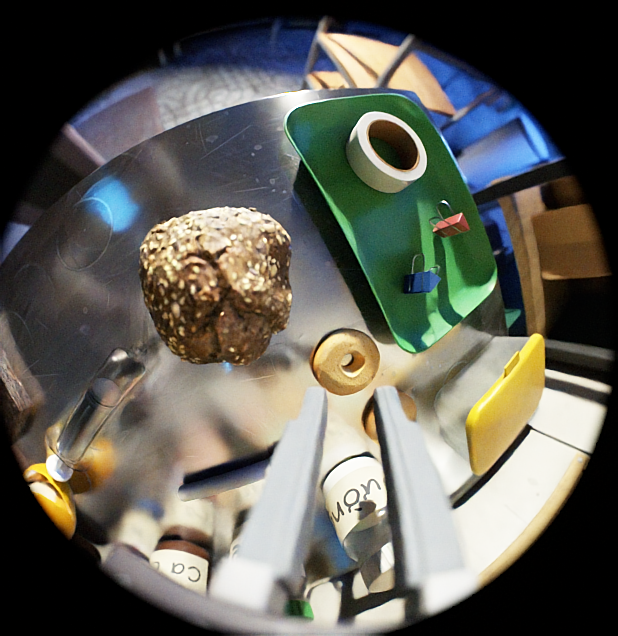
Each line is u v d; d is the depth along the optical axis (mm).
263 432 170
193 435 157
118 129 656
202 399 156
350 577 153
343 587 144
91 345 131
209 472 163
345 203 160
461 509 169
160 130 715
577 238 167
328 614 116
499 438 160
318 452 85
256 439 169
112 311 133
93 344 131
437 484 51
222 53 687
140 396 144
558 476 118
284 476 63
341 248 167
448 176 174
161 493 155
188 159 132
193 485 151
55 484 101
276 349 164
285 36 732
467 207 178
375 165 137
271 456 174
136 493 149
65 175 263
